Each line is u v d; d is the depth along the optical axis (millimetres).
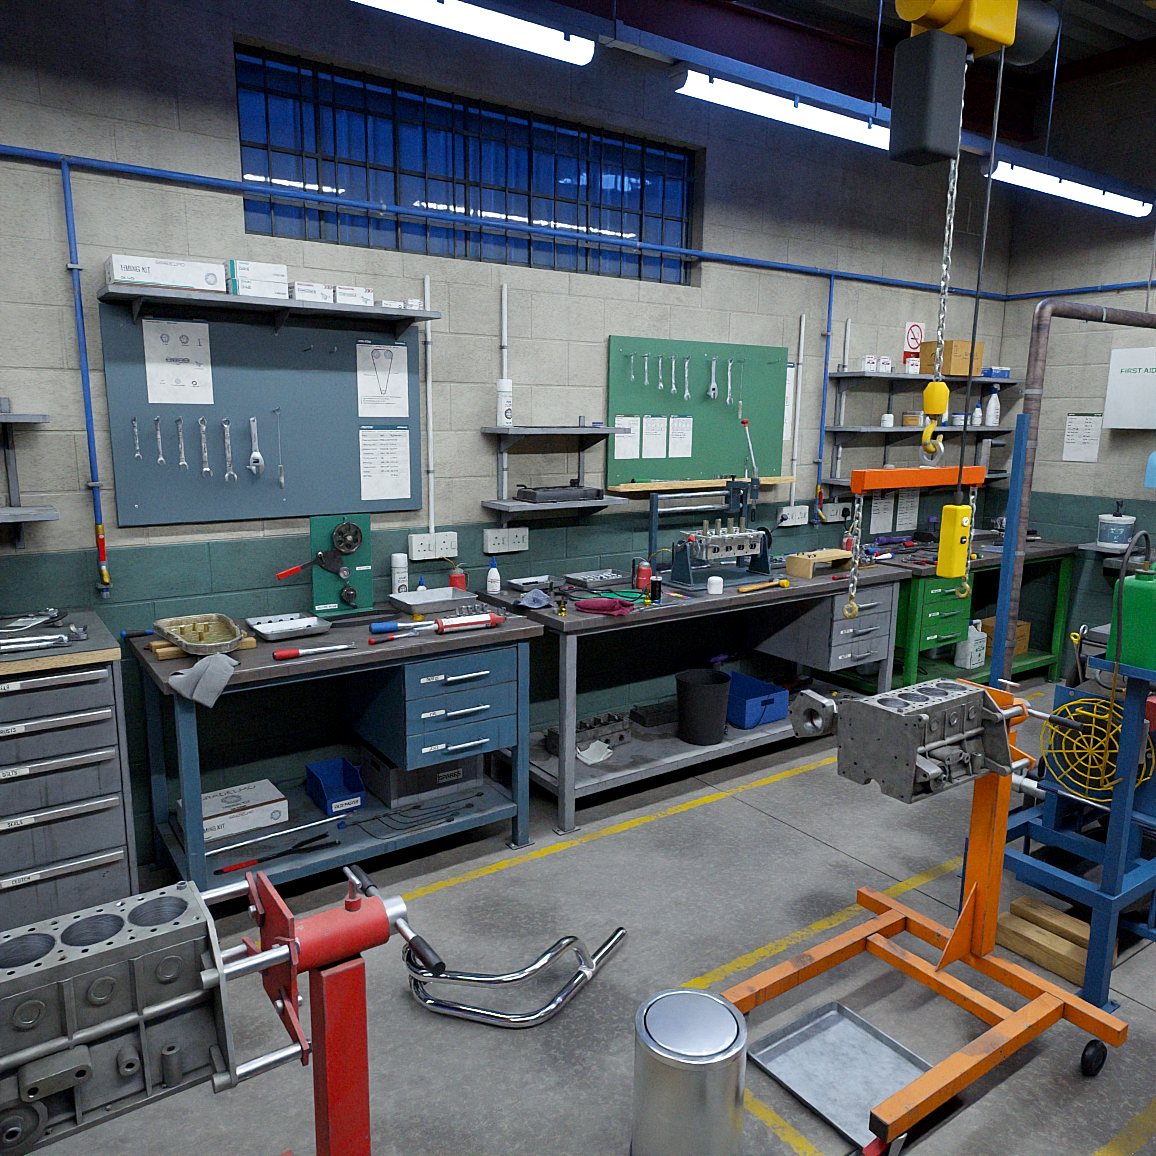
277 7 3150
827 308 4984
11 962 1186
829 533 5308
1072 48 5121
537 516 4108
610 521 4355
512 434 3829
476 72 3601
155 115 2991
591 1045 2432
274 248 3269
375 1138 2119
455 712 3191
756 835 3639
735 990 2402
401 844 3206
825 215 4857
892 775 2131
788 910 3098
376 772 3498
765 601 4099
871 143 3596
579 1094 2259
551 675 4301
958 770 2237
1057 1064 2393
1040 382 2999
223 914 3034
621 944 2863
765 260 4660
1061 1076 2351
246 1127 2149
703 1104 1897
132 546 3161
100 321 2968
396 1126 2154
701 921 3023
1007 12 1869
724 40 4201
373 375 3521
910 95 1848
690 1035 1956
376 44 3361
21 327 2873
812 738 4726
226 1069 1199
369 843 3158
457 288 3702
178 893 1293
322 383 3414
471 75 3592
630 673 4588
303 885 3220
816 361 5004
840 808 3898
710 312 4504
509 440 3854
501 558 4034
